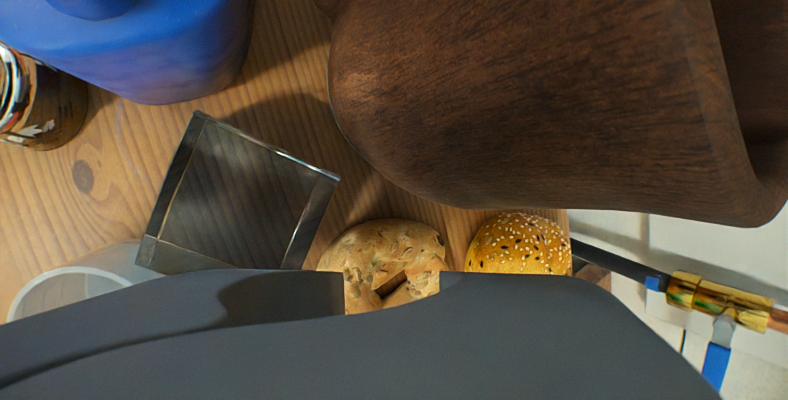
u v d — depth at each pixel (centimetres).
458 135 8.8
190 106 15.1
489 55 6.5
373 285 18.6
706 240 22.5
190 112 15.1
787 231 16.6
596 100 5.1
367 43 10.1
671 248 25.7
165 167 14.9
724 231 20.9
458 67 7.4
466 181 10.6
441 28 7.4
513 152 7.7
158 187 14.9
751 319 17.1
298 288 7.4
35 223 12.2
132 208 14.4
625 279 33.5
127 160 14.1
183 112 15.0
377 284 18.7
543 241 21.4
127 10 5.6
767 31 7.1
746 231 19.3
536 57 5.6
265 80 16.5
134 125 14.0
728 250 21.0
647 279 25.0
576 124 5.7
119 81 8.5
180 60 8.5
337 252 17.4
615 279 34.8
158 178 14.9
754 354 20.1
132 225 14.5
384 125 10.9
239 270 6.6
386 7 9.3
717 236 21.6
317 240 19.1
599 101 5.0
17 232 11.8
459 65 7.3
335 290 9.3
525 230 21.4
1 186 11.2
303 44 17.1
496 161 8.5
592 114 5.3
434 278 20.2
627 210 7.6
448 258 23.4
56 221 12.7
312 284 7.9
